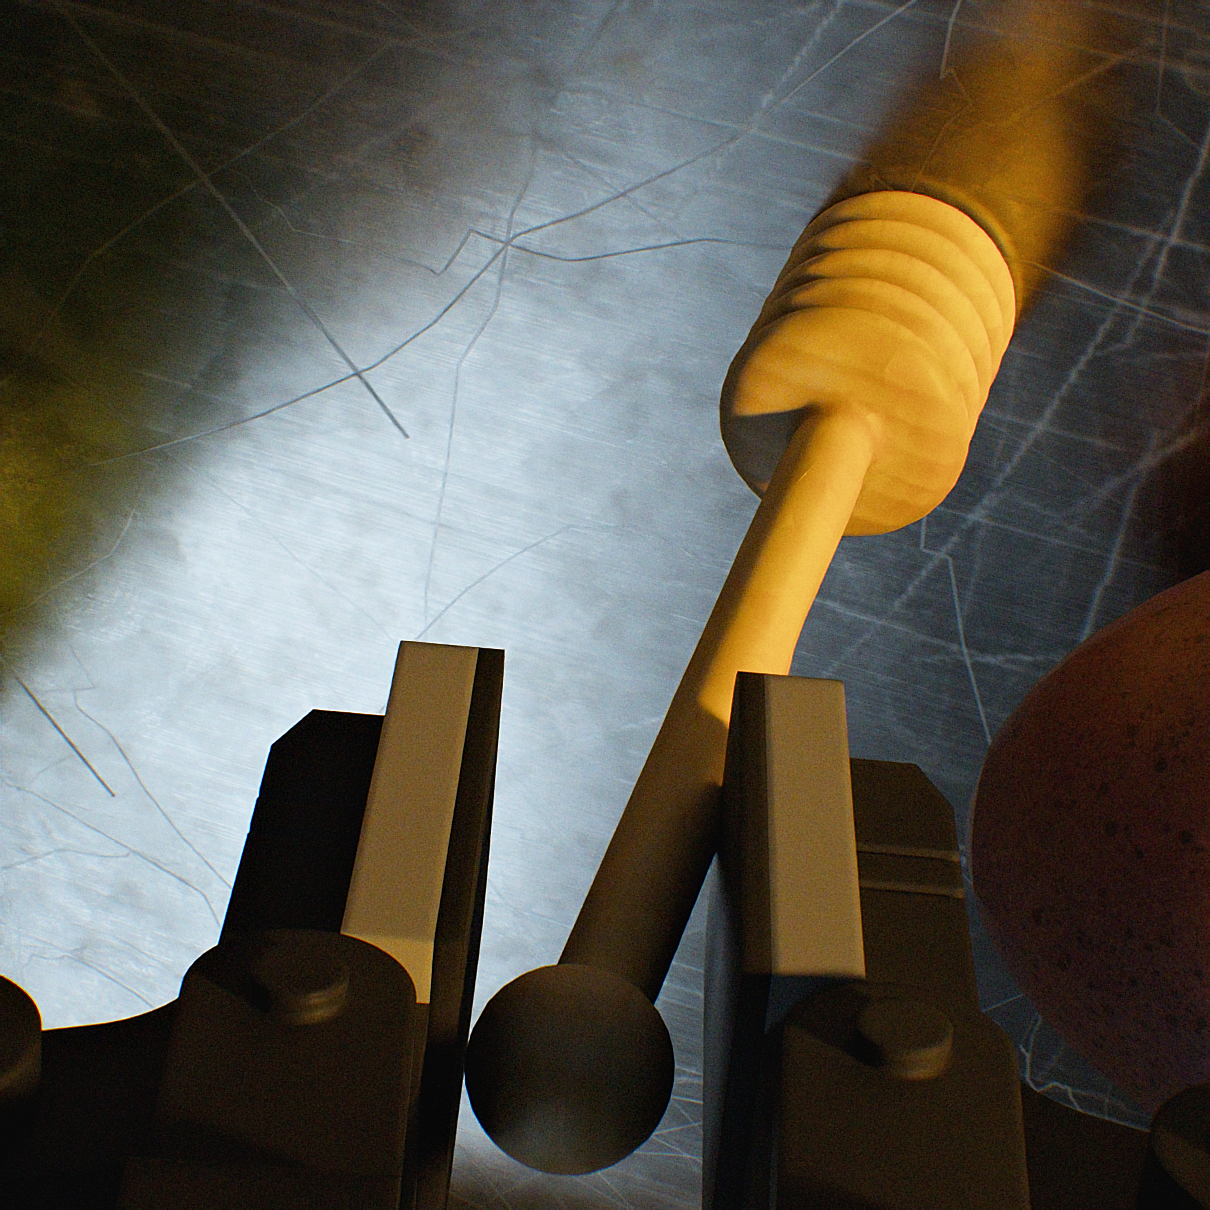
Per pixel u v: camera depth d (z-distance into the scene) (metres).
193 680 0.311
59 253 0.288
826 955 0.165
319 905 0.172
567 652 0.296
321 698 0.308
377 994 0.156
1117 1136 0.159
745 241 0.267
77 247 0.287
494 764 0.195
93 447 0.299
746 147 0.262
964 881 0.296
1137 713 0.236
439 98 0.268
